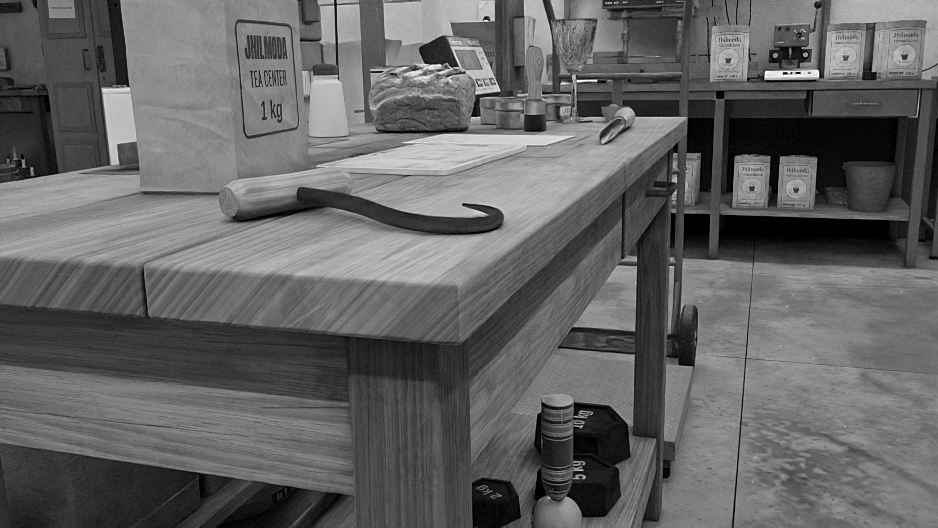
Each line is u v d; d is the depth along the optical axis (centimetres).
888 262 388.6
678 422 198.7
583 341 286.0
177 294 48.9
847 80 374.7
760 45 439.6
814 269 378.7
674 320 260.1
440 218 55.2
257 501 170.7
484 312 47.3
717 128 391.1
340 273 45.8
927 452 202.9
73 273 50.9
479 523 139.4
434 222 55.1
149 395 56.3
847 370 256.7
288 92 83.9
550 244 61.5
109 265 50.0
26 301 52.6
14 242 56.0
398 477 49.5
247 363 53.3
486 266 47.5
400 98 136.1
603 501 141.5
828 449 205.5
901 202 413.7
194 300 48.6
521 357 67.3
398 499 49.8
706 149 459.2
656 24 453.2
